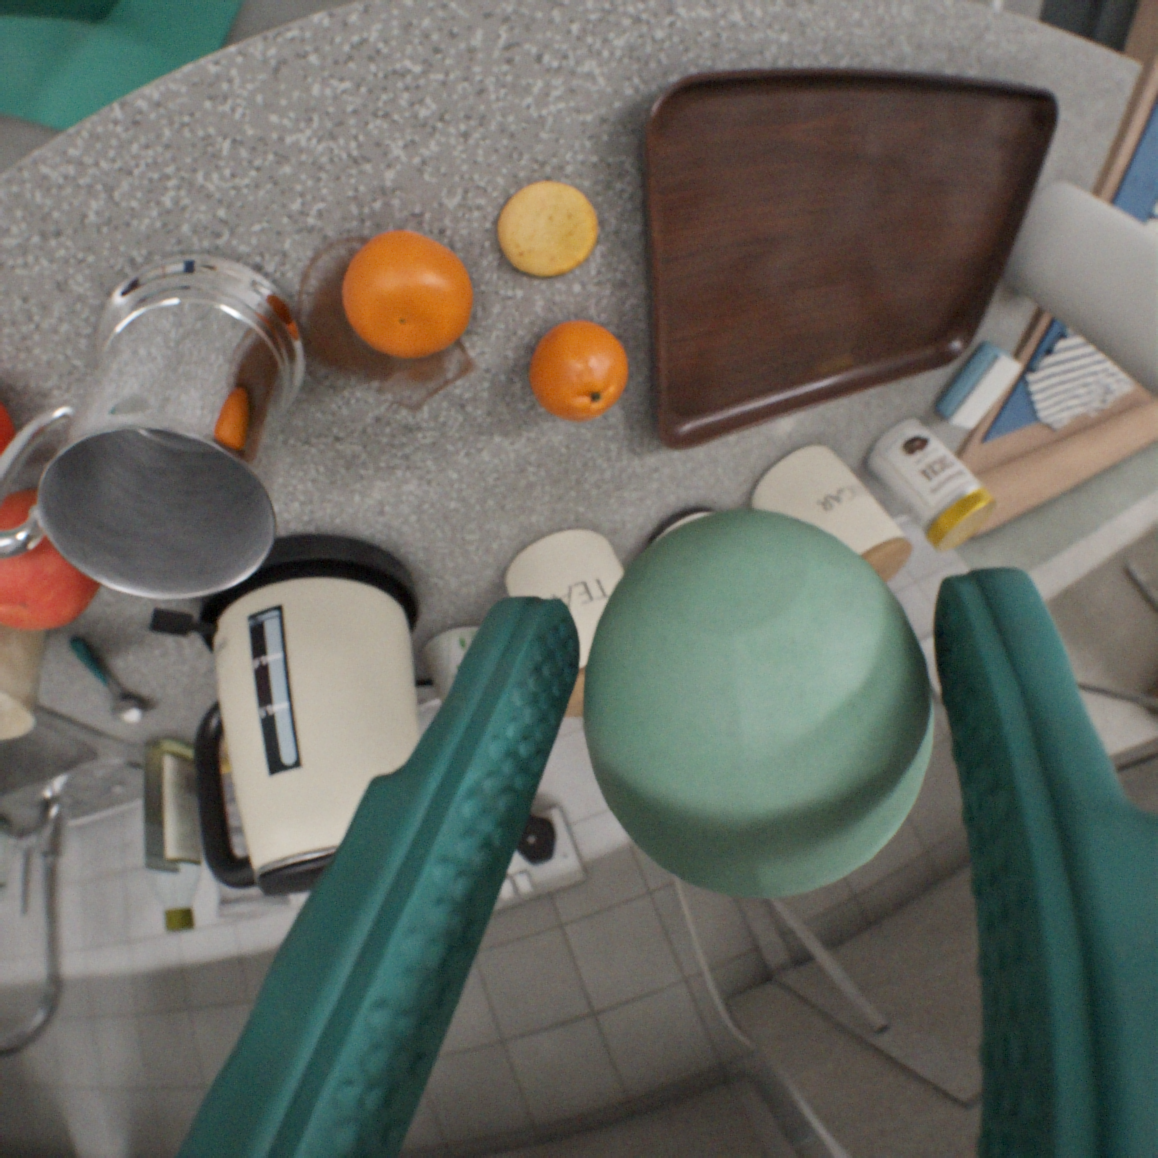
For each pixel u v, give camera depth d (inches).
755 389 14.54
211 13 17.88
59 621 8.70
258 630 12.01
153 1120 14.17
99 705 15.62
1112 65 6.76
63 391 7.54
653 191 8.22
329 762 10.80
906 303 13.21
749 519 2.34
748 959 17.25
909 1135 5.08
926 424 19.73
